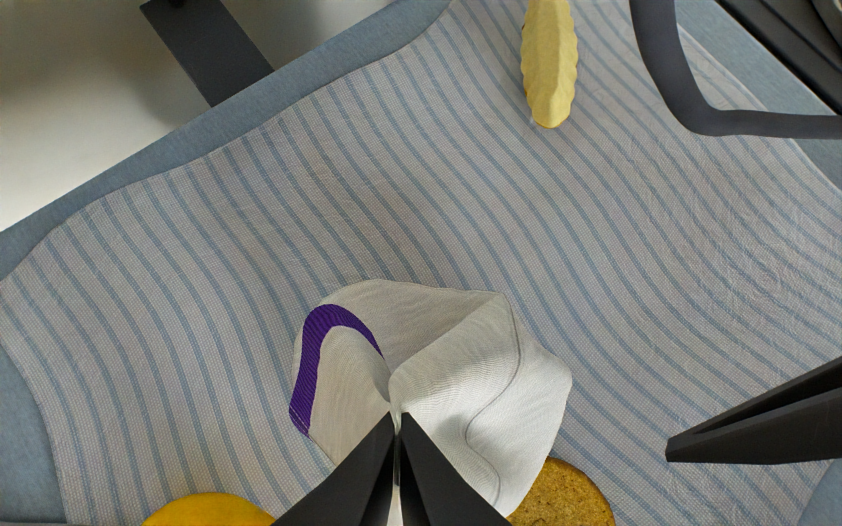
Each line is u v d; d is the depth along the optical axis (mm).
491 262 235
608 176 249
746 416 77
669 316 231
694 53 270
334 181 242
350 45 267
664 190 248
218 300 226
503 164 249
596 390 221
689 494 210
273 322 224
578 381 221
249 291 228
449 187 245
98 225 233
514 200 244
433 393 124
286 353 221
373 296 227
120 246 231
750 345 228
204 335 222
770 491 211
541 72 238
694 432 79
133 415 211
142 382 215
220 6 348
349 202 240
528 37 253
